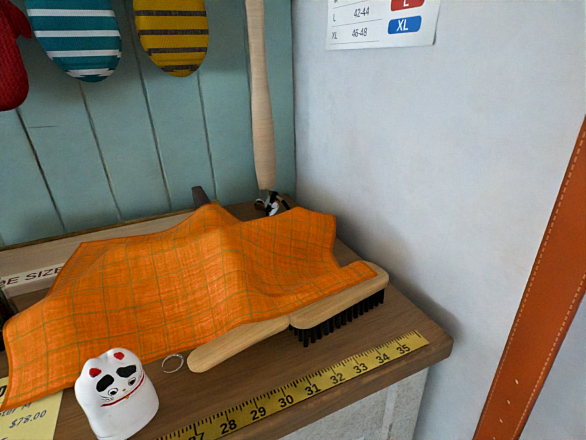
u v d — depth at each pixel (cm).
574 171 20.0
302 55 57.7
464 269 35.6
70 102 49.8
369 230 50.5
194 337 35.6
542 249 22.7
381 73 40.7
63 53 42.3
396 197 43.2
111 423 25.1
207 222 49.1
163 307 36.8
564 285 21.9
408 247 43.2
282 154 67.5
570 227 20.8
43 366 30.8
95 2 41.7
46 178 52.6
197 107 57.3
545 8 23.8
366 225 51.0
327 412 30.2
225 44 55.1
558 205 21.2
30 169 51.2
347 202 54.6
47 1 39.9
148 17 44.4
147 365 32.9
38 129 49.6
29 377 30.6
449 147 34.0
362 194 50.2
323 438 37.1
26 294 43.2
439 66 33.0
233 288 35.0
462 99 31.4
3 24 38.7
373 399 38.2
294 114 65.8
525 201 28.1
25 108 48.0
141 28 44.9
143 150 56.6
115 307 34.9
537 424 31.6
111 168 55.7
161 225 56.0
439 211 37.0
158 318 36.3
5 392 30.7
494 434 30.1
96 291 34.9
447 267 37.7
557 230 21.5
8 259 48.0
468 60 30.0
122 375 24.6
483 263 33.2
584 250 20.4
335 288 36.3
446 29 31.4
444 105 33.4
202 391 30.2
